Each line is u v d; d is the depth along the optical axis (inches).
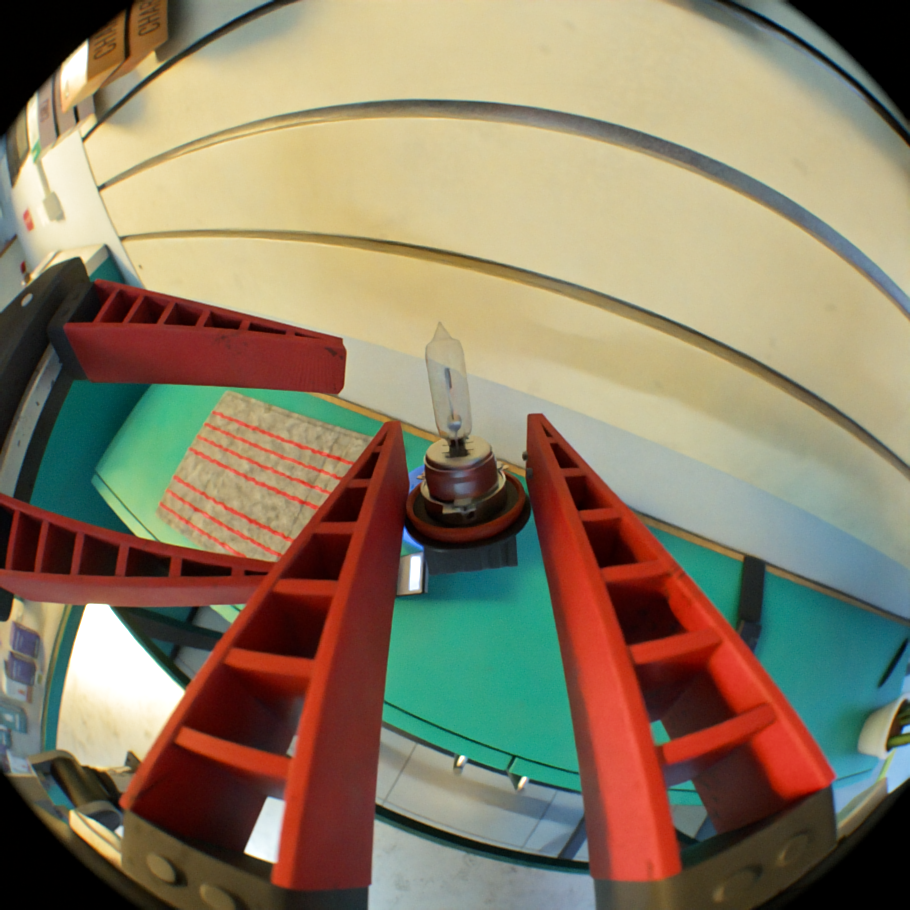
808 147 2.88
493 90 5.02
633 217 6.23
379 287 10.91
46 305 2.73
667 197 5.52
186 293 15.75
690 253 6.22
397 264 9.89
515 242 7.97
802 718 10.10
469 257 9.42
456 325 11.01
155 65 4.13
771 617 13.07
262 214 9.80
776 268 5.30
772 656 12.14
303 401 19.19
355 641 1.98
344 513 2.95
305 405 19.07
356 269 10.61
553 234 7.40
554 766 11.12
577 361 10.16
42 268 18.05
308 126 6.71
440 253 9.61
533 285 8.87
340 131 6.71
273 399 19.34
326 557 2.63
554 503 2.83
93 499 21.95
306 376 4.28
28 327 2.44
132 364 3.68
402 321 11.80
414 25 3.95
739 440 9.38
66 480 18.83
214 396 19.67
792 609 13.06
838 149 2.38
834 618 12.33
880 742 5.37
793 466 8.86
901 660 9.25
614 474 14.88
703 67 2.88
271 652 1.98
